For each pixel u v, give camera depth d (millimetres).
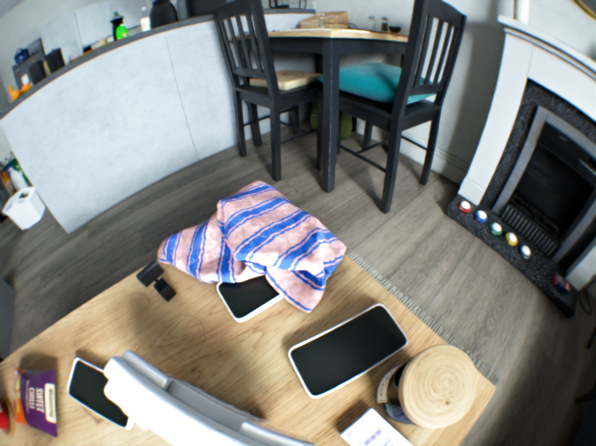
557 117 461
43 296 772
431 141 1010
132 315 325
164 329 311
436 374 166
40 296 770
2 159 1495
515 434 312
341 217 1048
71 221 1072
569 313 510
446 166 1184
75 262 934
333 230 999
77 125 843
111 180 1153
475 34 636
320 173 1288
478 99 833
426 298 746
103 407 202
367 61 1236
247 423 166
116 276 876
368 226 1002
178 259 382
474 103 864
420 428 194
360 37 661
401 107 705
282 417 227
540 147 638
